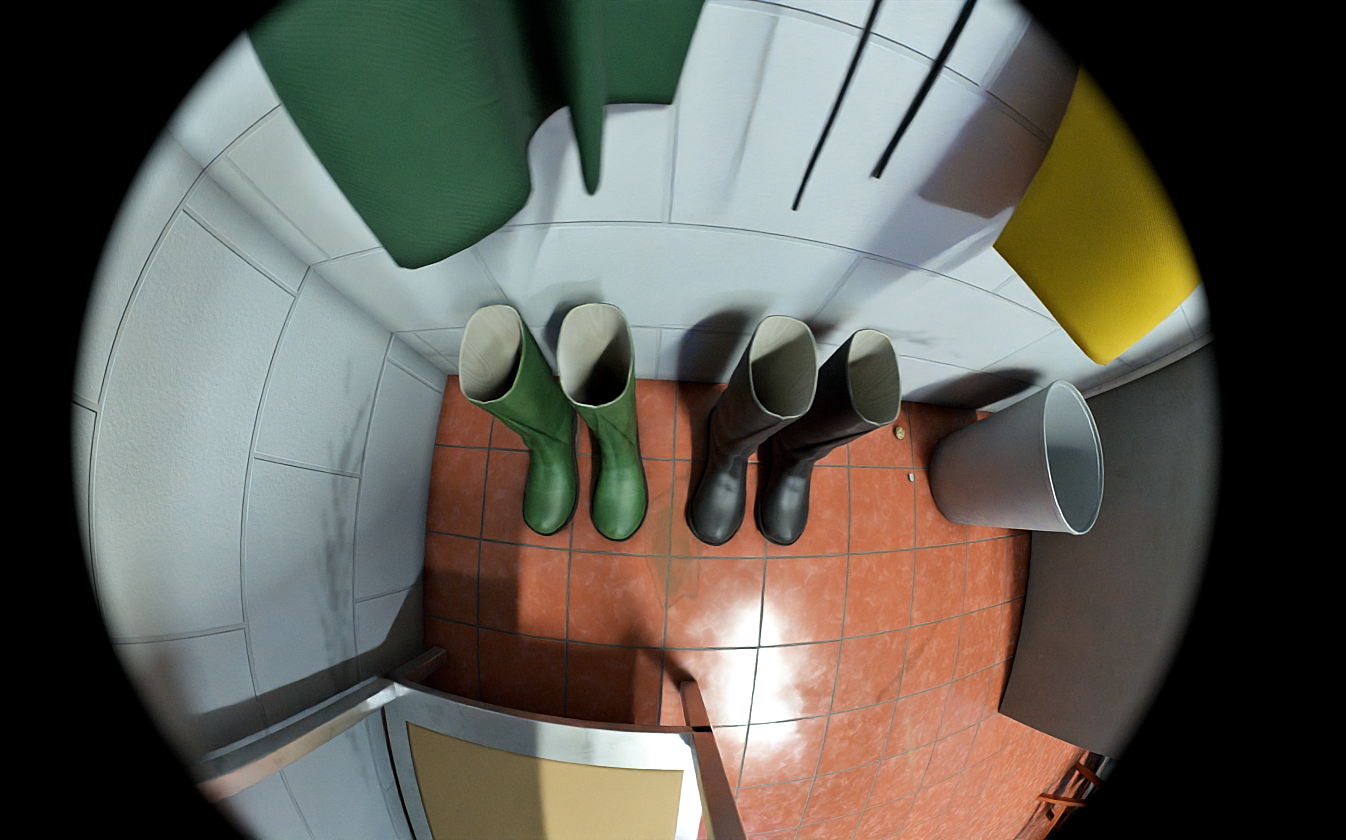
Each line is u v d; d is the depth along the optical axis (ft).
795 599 2.170
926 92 0.407
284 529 1.049
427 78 0.197
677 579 2.212
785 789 1.798
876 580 2.182
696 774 1.138
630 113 0.652
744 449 1.781
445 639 2.088
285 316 1.000
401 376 1.943
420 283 1.348
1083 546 1.519
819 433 1.606
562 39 0.235
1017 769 1.497
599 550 2.253
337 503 1.414
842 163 0.712
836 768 1.822
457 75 0.215
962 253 0.896
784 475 2.093
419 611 2.083
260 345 0.893
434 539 2.251
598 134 0.342
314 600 1.166
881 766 1.790
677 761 1.370
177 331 0.483
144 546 0.336
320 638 1.146
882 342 1.302
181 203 0.319
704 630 2.133
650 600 2.181
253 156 0.448
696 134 0.706
